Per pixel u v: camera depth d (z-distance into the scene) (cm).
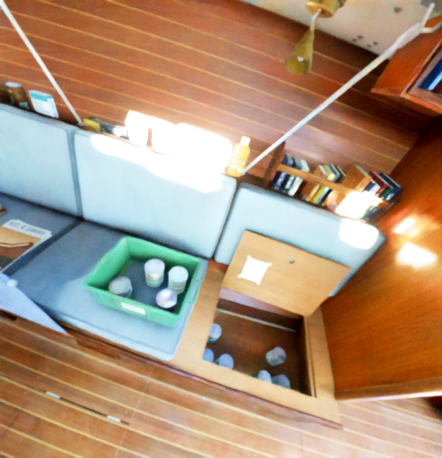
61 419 73.0
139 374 90.4
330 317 99.3
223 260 96.8
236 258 91.3
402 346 61.0
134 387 86.4
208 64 78.9
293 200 80.2
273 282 94.5
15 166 82.8
